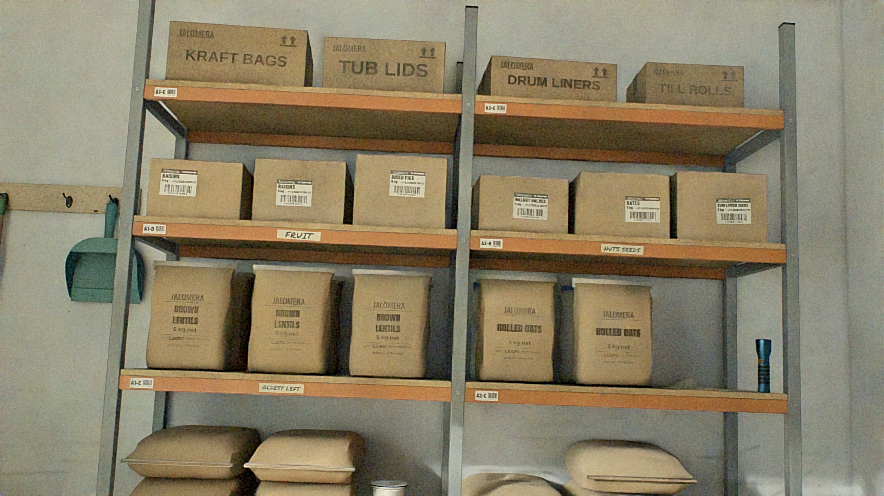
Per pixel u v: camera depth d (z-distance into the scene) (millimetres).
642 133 2719
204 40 2506
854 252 2902
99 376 2806
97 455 2773
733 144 2807
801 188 2982
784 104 2483
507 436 2833
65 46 2944
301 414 2816
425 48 2533
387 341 2407
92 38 2951
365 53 2526
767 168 2986
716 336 2903
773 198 2973
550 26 3022
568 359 2681
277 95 2428
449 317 2828
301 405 2819
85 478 2763
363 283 2460
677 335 2898
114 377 2308
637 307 2455
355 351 2409
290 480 2353
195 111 2665
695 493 2833
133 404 2799
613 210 2452
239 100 2422
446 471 2763
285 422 2810
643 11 3043
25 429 2775
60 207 2854
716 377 2885
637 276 2919
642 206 2456
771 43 3046
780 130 2493
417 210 2428
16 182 2877
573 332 2688
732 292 2876
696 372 2885
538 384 2353
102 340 2821
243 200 2460
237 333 2635
